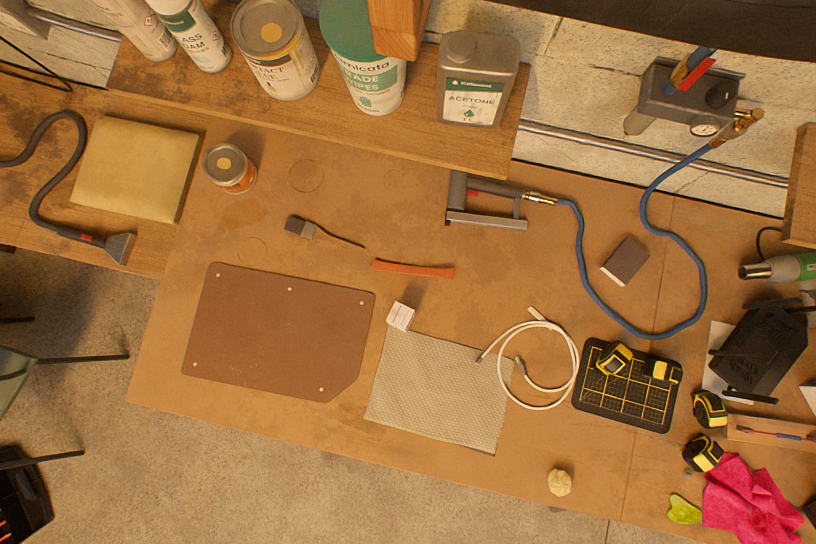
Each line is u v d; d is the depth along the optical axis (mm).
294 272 1214
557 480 1108
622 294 1205
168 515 1960
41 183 1393
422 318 1197
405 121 847
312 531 1951
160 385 1174
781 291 1205
